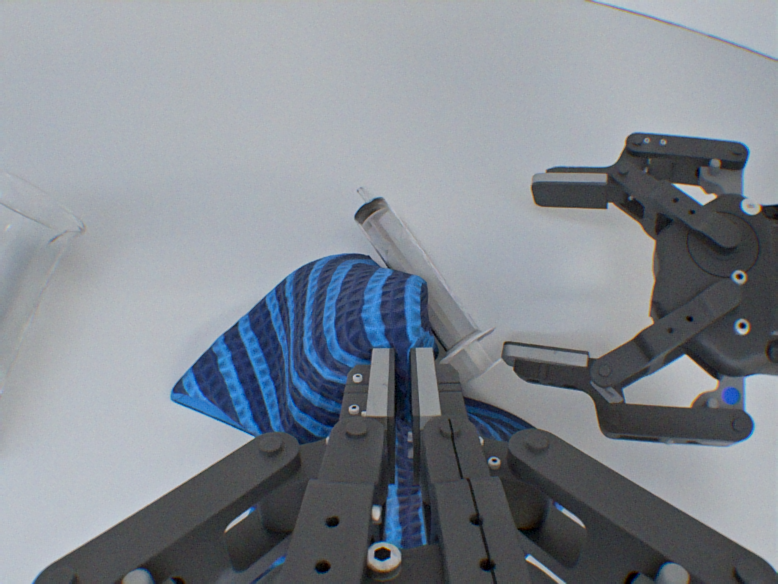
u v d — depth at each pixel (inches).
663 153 8.06
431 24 13.91
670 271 7.31
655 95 14.09
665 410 6.54
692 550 2.68
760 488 9.34
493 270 10.69
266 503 3.83
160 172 10.68
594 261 11.14
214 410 8.69
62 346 8.83
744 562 2.45
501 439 7.03
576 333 10.33
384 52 13.11
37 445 8.01
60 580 2.48
